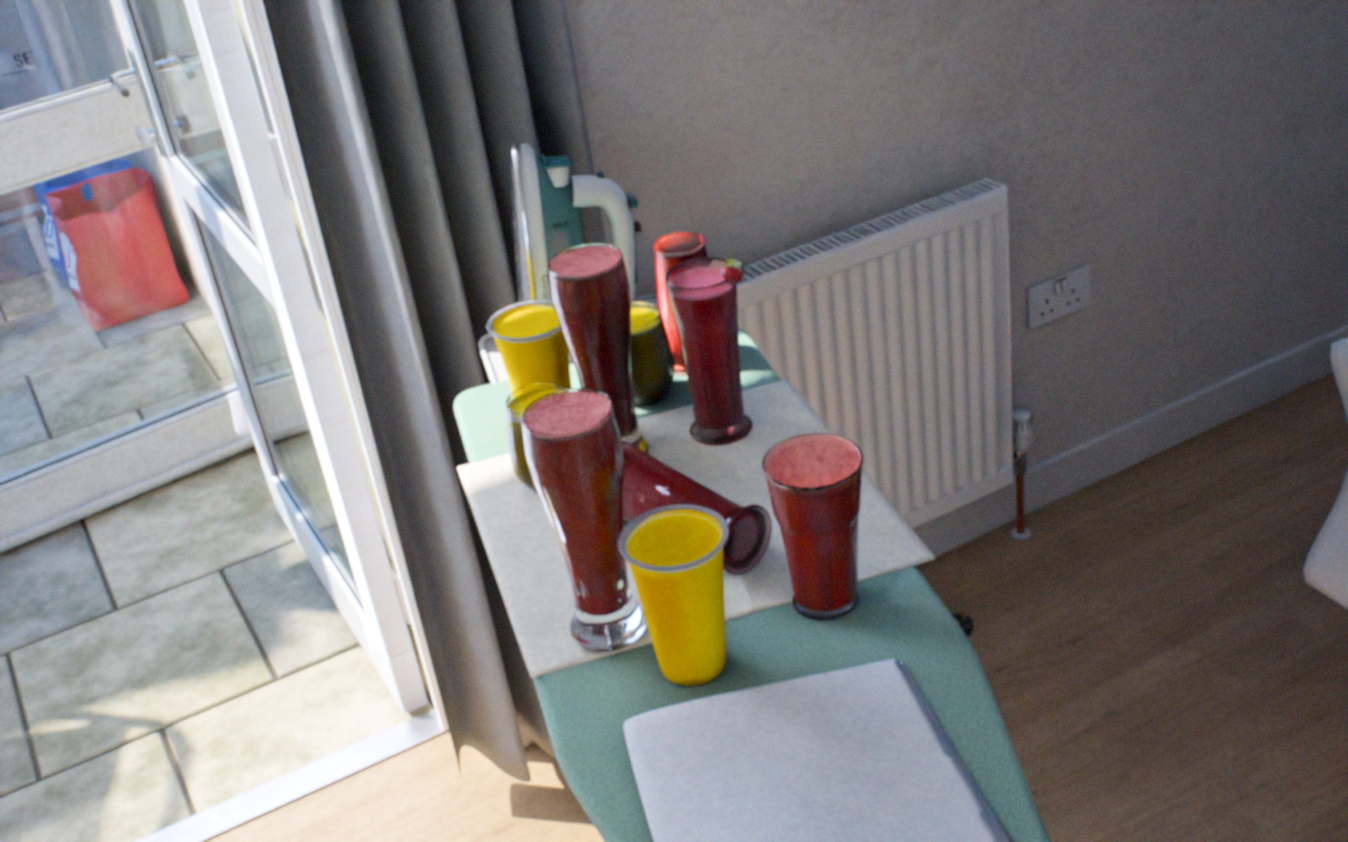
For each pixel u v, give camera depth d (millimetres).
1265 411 3192
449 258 2009
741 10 2258
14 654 3090
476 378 2102
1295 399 3215
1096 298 2864
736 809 1164
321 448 2488
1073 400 2948
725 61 2280
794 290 2407
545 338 1651
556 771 2562
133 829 2590
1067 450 2994
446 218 1987
